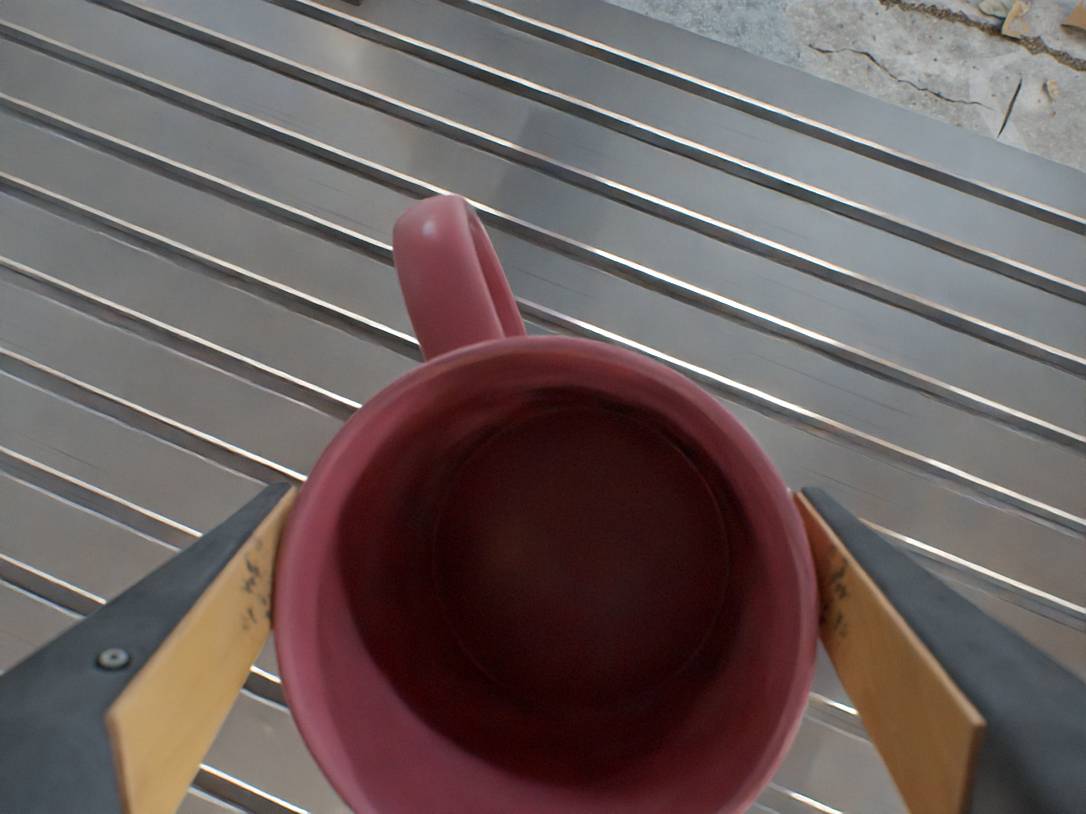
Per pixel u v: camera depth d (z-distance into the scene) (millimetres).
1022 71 1544
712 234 463
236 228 438
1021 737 81
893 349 432
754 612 167
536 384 170
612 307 432
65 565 378
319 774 354
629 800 148
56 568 377
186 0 485
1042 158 476
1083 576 397
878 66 1534
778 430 414
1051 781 76
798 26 1558
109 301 421
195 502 390
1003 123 1504
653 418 192
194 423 402
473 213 180
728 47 492
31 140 450
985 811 84
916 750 97
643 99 477
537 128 467
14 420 399
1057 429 422
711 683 180
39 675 90
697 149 470
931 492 407
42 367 409
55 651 94
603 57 495
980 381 428
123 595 107
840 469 409
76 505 387
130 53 471
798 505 144
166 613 103
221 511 389
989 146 477
